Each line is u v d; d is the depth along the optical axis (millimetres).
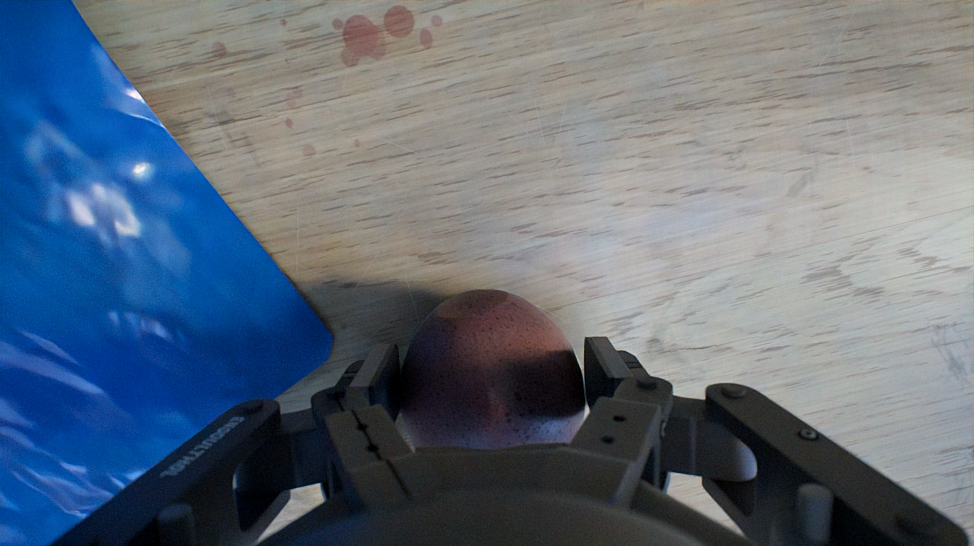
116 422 199
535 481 97
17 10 166
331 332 205
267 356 202
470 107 198
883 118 207
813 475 94
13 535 198
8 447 188
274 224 199
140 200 185
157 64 191
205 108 193
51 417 191
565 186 204
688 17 199
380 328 206
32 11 167
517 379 152
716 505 222
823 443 104
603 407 111
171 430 204
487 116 199
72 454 197
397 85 196
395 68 195
